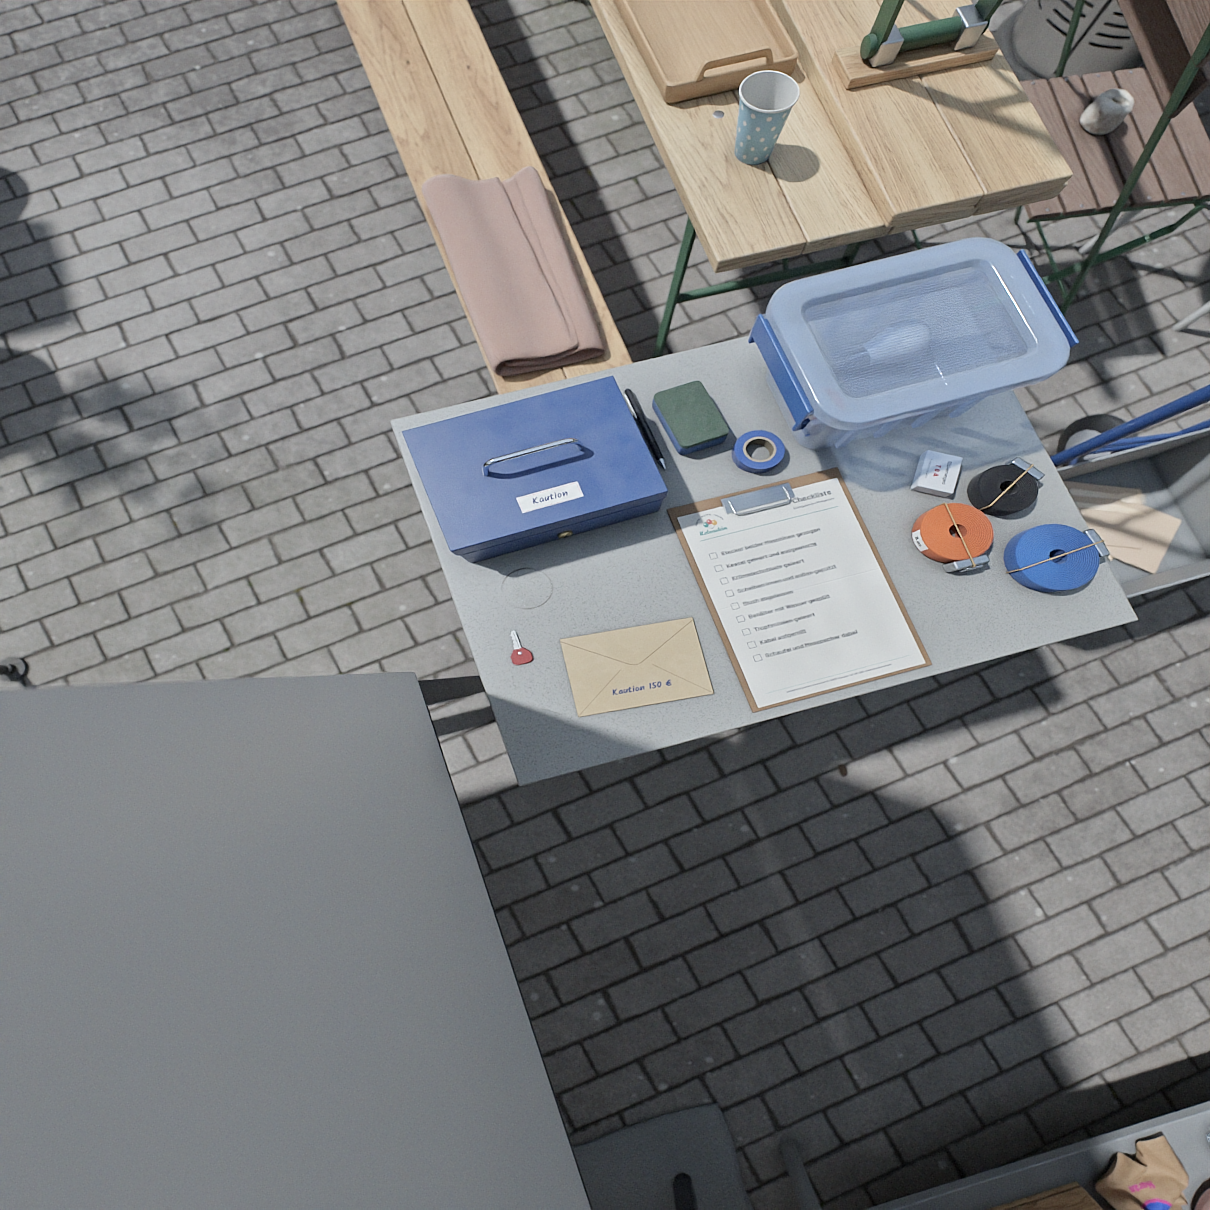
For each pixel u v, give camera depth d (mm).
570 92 1723
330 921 357
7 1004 184
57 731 233
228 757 323
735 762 1405
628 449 663
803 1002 1318
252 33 1751
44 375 1565
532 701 701
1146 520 1265
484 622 717
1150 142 989
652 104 821
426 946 463
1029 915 1352
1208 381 1580
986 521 717
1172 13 859
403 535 1494
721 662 711
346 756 451
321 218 1647
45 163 1673
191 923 261
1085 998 1323
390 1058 364
